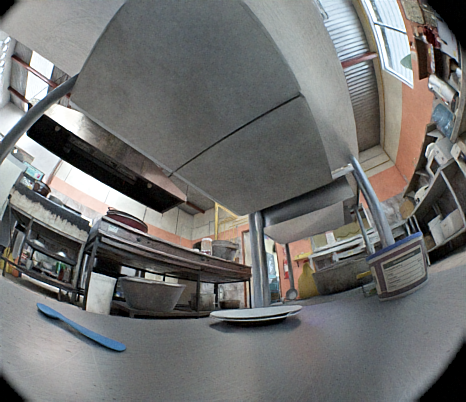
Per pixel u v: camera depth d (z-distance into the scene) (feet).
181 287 4.659
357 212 3.525
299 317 1.110
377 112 7.214
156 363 0.314
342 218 3.293
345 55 5.051
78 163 7.253
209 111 1.420
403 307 0.346
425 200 3.638
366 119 7.915
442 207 3.287
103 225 3.961
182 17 0.715
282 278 10.635
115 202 13.093
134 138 1.625
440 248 3.424
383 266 0.697
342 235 22.097
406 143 5.533
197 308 5.398
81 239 4.193
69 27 0.633
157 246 5.180
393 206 7.336
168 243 5.443
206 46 0.928
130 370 0.230
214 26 0.793
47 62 4.281
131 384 0.168
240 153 1.852
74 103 1.146
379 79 5.133
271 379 0.232
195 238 18.374
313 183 2.282
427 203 3.874
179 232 17.922
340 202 2.703
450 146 1.785
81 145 6.443
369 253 2.906
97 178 7.944
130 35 0.764
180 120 1.489
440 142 2.181
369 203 2.135
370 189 1.879
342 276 2.132
